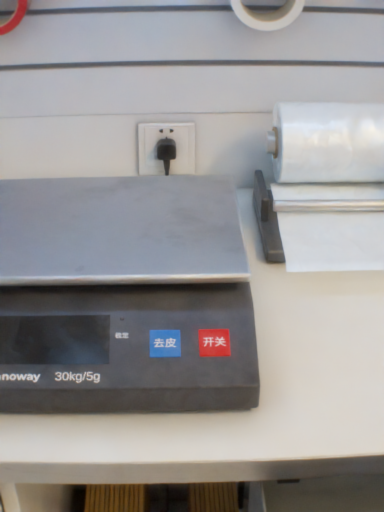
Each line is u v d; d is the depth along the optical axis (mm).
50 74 1207
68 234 964
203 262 911
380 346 958
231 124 1262
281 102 1149
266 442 820
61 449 809
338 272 1101
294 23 1182
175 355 854
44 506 1046
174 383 836
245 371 845
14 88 1215
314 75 1224
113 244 944
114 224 985
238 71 1217
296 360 937
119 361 850
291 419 850
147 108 1242
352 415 854
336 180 1157
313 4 1167
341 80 1229
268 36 1191
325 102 1154
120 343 863
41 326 873
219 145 1279
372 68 1221
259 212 1184
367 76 1227
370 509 1005
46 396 833
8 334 866
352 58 1212
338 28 1187
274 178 1312
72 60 1198
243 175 1307
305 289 1065
